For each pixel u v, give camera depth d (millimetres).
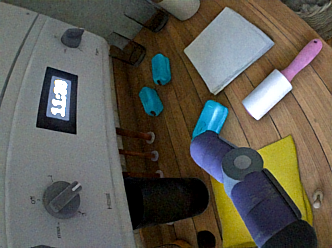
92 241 143
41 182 140
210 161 90
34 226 117
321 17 454
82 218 149
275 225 53
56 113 182
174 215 352
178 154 527
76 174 168
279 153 326
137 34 831
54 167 155
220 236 387
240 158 80
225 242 356
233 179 75
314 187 265
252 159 78
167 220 346
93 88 239
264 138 360
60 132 177
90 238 144
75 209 137
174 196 352
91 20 710
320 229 234
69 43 236
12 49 179
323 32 525
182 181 404
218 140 95
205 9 536
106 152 205
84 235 142
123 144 611
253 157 79
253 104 340
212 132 103
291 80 328
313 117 287
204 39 503
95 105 227
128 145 612
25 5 527
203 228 424
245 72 413
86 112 212
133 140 639
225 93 449
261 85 333
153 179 360
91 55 268
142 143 653
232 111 427
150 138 612
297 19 315
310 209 259
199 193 407
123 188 209
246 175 73
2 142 134
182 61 577
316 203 184
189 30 576
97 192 173
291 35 328
